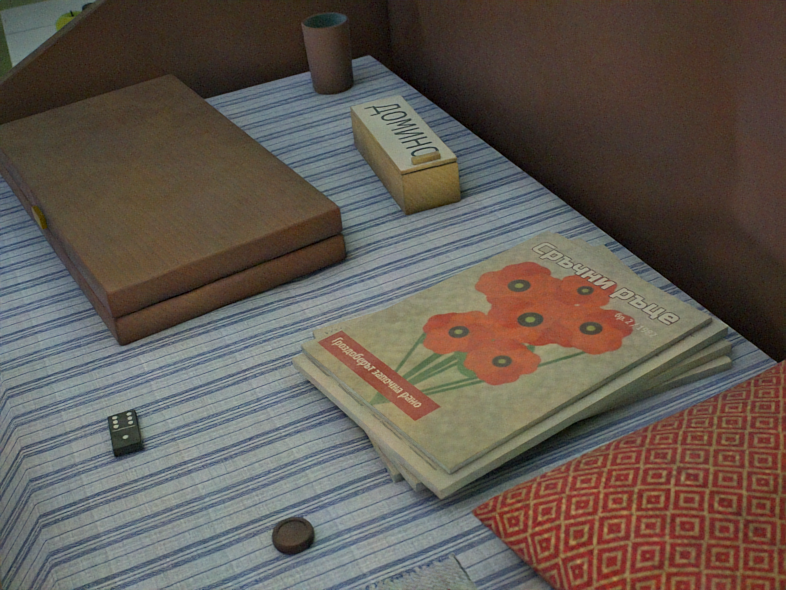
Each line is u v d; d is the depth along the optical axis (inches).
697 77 39.42
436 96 61.04
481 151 51.38
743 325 41.11
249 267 42.61
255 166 47.28
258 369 39.09
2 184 53.69
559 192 51.23
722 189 39.94
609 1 43.11
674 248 43.85
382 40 64.68
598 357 35.70
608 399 34.54
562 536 27.84
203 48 60.54
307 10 62.07
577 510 27.95
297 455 35.09
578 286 39.19
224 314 42.23
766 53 35.79
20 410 38.52
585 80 46.37
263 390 38.05
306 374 37.11
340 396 35.73
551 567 27.94
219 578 31.11
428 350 36.95
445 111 60.50
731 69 37.60
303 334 40.59
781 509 26.30
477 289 39.69
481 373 35.64
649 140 43.30
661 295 38.21
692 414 30.05
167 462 35.45
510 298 39.00
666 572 25.76
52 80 57.97
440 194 47.17
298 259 43.49
